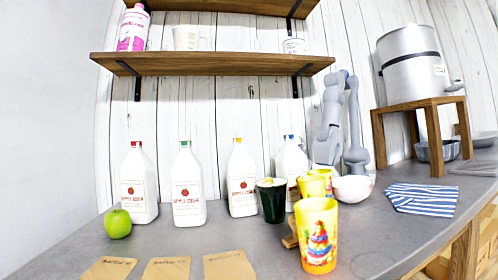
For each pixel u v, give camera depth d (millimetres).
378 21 1230
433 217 370
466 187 468
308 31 1020
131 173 464
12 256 159
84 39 538
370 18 1208
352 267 273
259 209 602
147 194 476
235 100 824
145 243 348
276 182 512
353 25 1139
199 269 285
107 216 344
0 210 171
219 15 881
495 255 554
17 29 252
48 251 212
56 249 229
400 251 286
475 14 1147
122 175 456
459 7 1269
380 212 472
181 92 761
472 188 447
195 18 843
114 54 509
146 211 455
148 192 483
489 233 622
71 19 453
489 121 1081
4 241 155
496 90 1036
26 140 283
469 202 377
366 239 355
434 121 661
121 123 656
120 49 567
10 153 230
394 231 361
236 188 552
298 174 592
